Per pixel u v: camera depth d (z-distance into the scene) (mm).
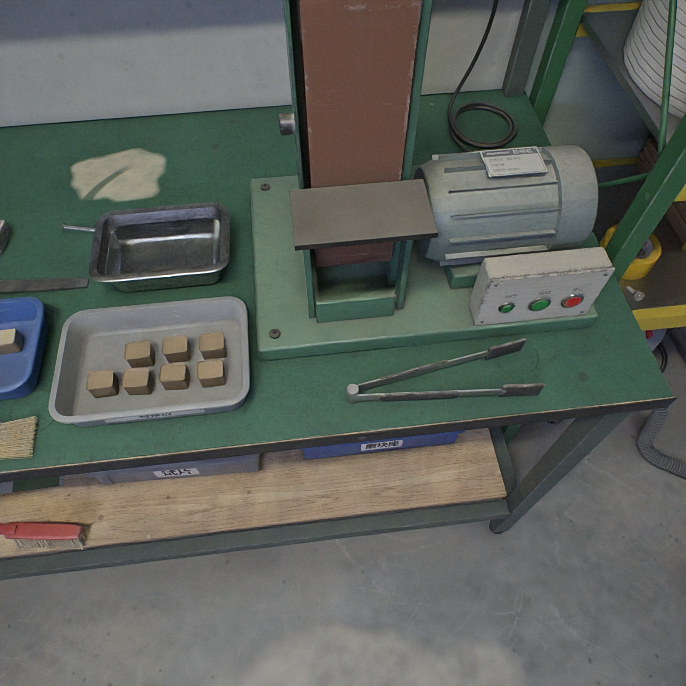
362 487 1319
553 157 711
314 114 535
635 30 864
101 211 928
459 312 780
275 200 899
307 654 1322
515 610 1371
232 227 908
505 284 692
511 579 1409
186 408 686
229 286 843
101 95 1014
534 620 1359
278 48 979
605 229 1185
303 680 1294
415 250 841
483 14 971
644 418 1644
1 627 1355
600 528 1476
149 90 1017
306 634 1345
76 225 912
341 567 1426
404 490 1315
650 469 1561
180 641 1338
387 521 1292
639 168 1279
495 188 693
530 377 758
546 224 715
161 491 1316
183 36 943
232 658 1319
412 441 1329
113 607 1378
